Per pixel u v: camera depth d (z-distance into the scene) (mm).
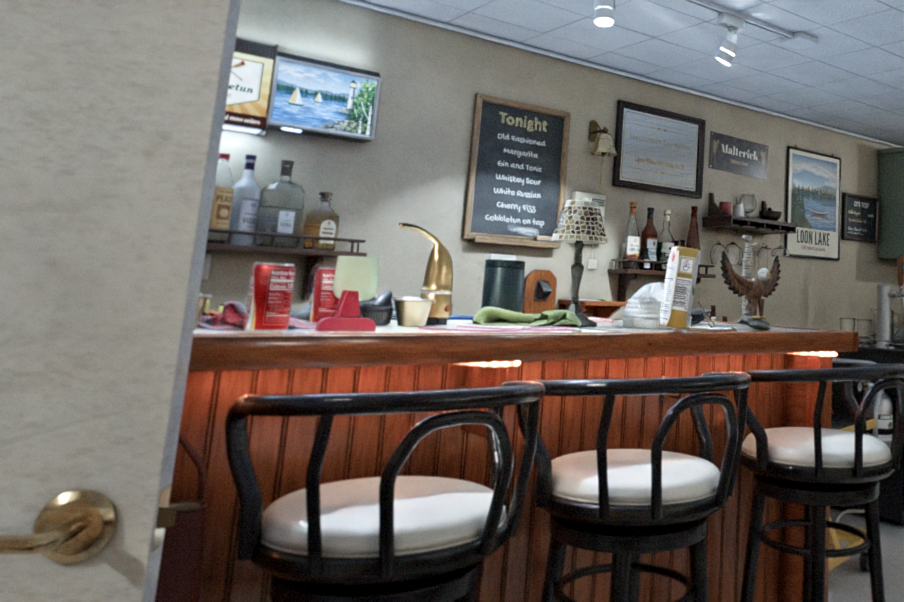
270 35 2844
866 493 1924
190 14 837
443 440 1698
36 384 755
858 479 1869
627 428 2024
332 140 2956
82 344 769
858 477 1855
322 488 1350
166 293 794
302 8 2925
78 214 784
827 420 2342
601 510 1445
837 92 4150
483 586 1729
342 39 3013
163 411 779
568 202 2135
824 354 2330
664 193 4026
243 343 1289
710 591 2162
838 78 3884
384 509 1120
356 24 3054
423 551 1168
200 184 816
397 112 3132
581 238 2084
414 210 3143
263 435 1469
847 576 3385
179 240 804
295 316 1724
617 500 1468
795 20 3096
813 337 2247
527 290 3429
